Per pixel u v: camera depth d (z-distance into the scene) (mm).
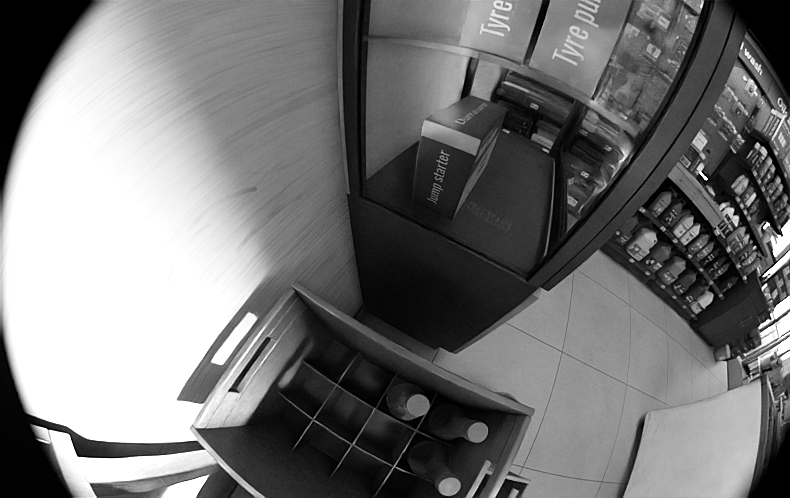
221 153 170
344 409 484
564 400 823
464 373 881
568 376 890
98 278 75
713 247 757
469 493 220
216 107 135
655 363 924
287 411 455
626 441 657
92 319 68
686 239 872
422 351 917
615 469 571
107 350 85
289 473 239
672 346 998
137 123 71
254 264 296
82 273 56
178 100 95
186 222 166
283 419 441
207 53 89
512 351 950
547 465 646
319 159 318
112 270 91
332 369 536
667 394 785
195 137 133
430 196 406
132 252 111
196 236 185
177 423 193
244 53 120
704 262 823
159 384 162
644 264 1214
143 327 137
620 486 496
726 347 773
